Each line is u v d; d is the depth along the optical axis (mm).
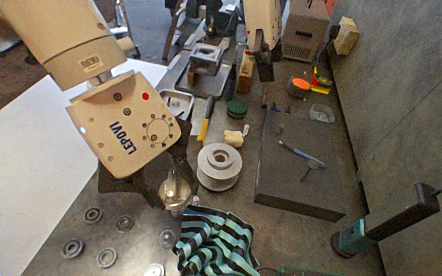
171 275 411
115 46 225
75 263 405
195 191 528
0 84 1998
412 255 381
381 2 672
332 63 958
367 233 391
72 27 193
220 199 523
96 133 229
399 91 506
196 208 476
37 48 195
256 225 492
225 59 961
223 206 512
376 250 486
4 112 777
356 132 645
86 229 446
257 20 389
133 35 2902
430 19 463
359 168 590
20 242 522
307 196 498
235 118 700
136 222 466
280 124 599
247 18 394
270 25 391
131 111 245
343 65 841
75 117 222
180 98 735
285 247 468
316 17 878
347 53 822
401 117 481
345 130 742
